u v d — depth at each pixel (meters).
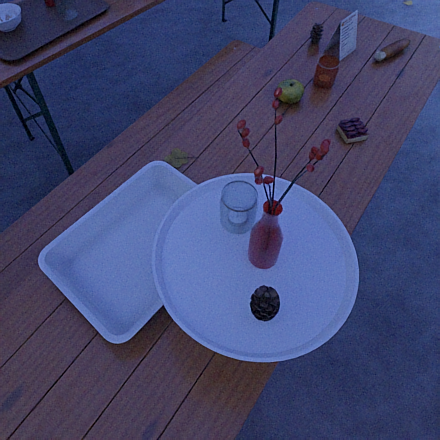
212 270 0.786
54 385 0.891
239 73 1.526
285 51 1.597
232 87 1.478
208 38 2.985
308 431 1.456
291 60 1.560
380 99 1.404
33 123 2.510
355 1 3.205
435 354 1.594
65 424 0.844
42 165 2.294
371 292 1.759
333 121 1.349
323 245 0.808
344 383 1.546
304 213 0.856
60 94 2.669
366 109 1.377
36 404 0.871
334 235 0.821
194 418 0.840
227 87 1.480
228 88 1.476
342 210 1.134
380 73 1.489
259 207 0.871
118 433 0.830
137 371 0.901
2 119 2.545
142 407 0.857
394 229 1.943
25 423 0.849
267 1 3.264
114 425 0.839
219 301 0.748
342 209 1.136
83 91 2.677
